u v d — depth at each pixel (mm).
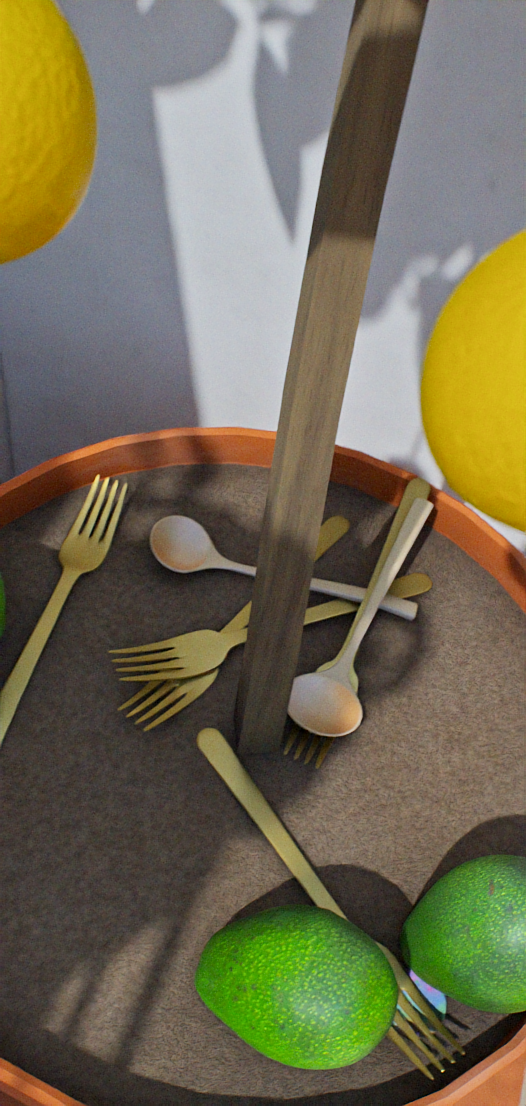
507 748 573
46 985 467
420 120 582
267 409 793
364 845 528
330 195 286
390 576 598
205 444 656
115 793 526
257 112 612
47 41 181
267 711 506
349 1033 403
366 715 574
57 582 599
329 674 574
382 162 280
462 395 163
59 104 185
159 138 647
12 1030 454
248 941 430
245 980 419
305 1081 457
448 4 531
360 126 271
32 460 942
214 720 559
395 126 272
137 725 551
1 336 832
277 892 507
